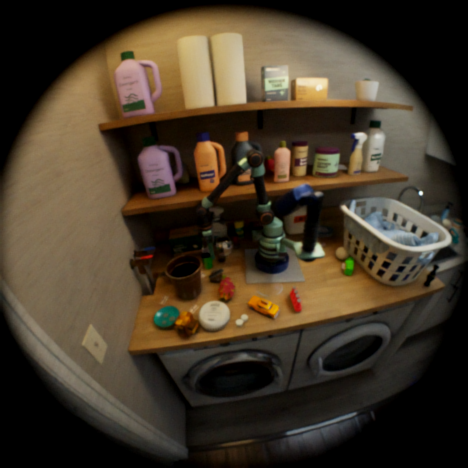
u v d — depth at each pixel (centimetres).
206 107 78.3
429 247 71.5
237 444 116.4
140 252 98.7
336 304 86.4
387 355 127.6
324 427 118.8
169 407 107.5
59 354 40.9
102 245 71.9
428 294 85.8
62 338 45.0
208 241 93.1
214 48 75.3
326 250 118.0
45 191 46.5
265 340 97.6
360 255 101.4
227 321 82.7
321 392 138.6
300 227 131.3
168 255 127.5
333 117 112.7
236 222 129.4
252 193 94.1
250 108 80.5
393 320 108.0
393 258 84.6
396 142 124.3
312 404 132.6
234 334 79.5
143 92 79.1
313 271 104.7
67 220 54.4
